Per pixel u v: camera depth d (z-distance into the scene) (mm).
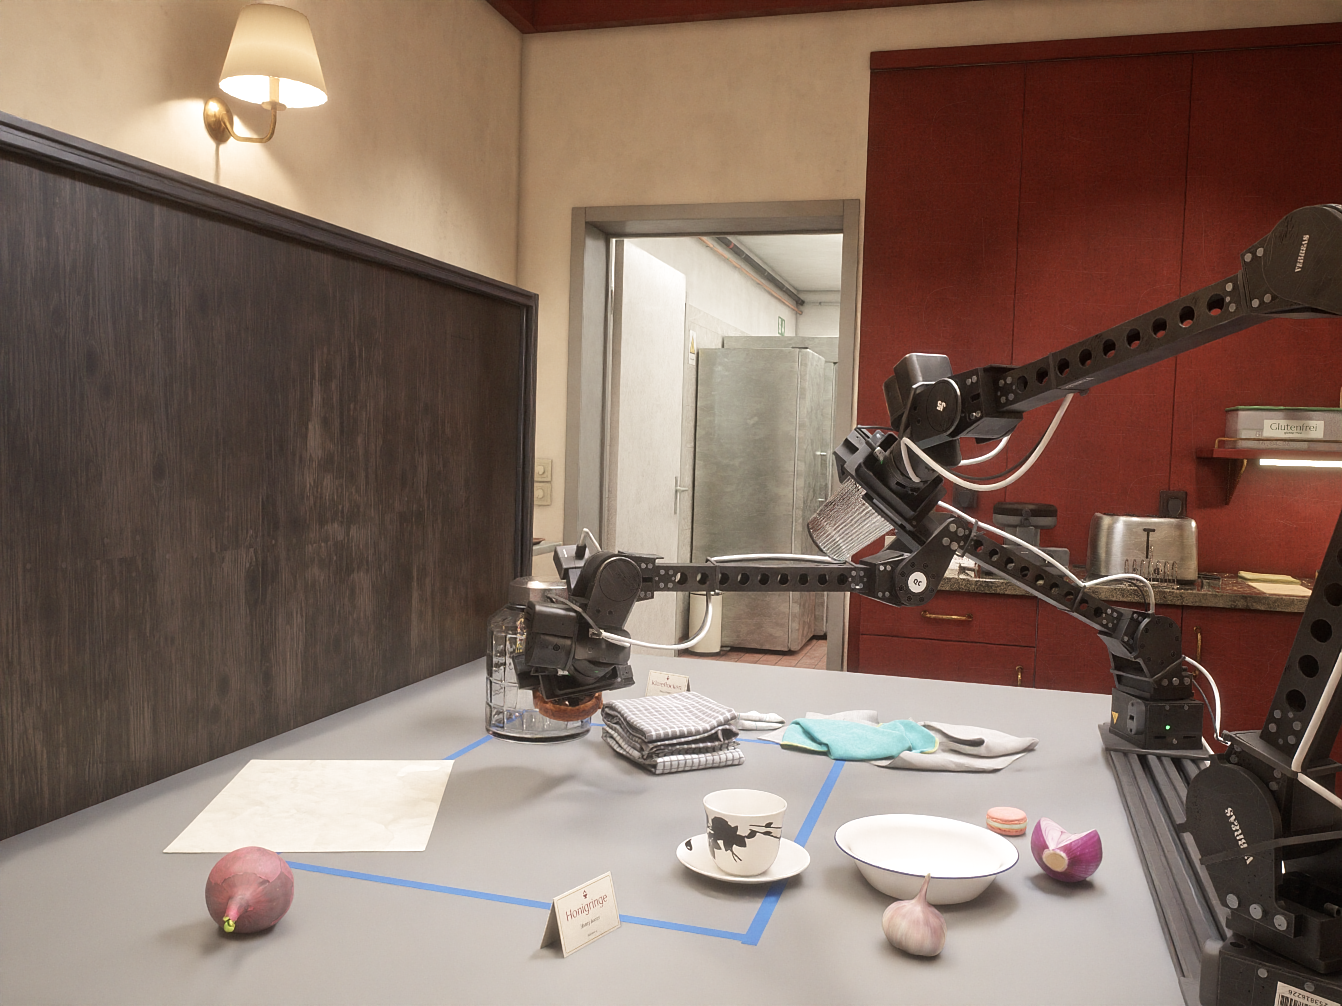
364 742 1618
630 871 1161
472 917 1038
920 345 3892
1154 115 3659
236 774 1449
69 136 1201
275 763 1498
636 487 4801
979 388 1073
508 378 2337
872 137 3904
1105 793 1482
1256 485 3628
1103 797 1464
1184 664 3163
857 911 1078
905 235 3889
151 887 1083
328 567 1748
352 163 3163
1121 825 1354
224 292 1491
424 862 1168
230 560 1526
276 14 2490
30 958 932
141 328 1352
